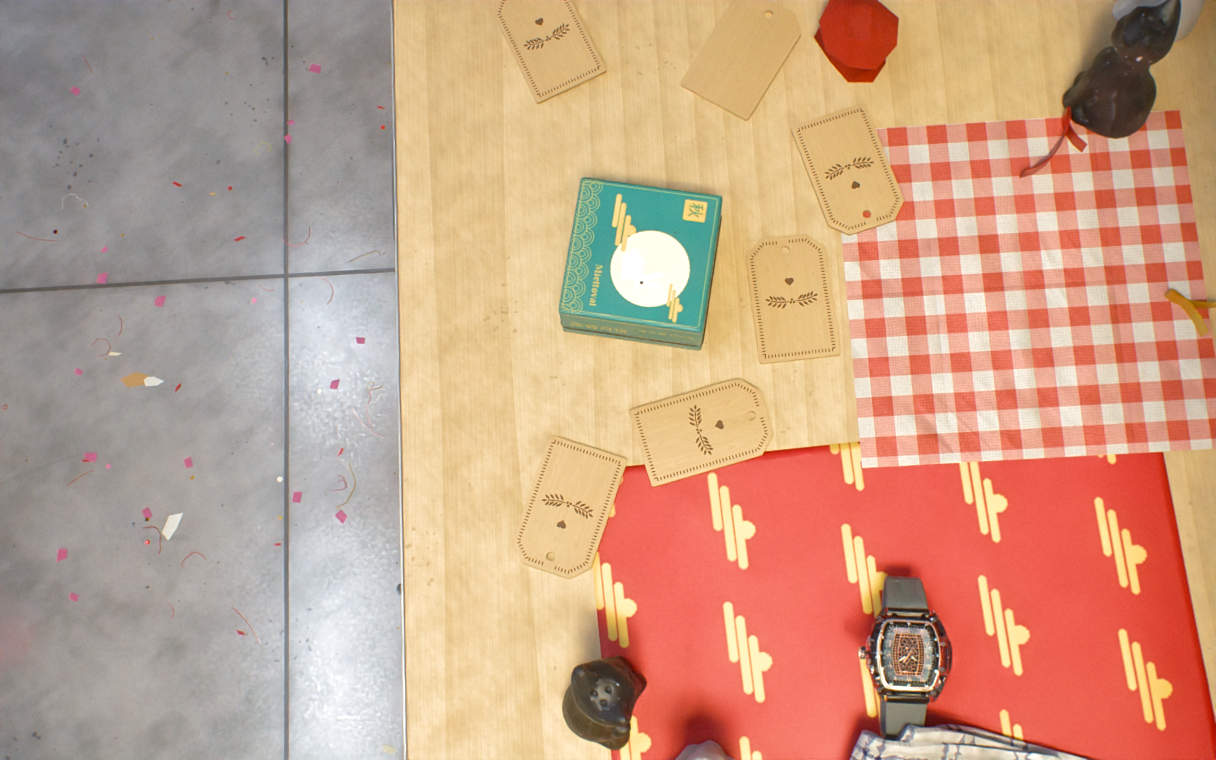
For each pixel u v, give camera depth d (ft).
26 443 6.080
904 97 3.295
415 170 3.290
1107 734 2.974
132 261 6.245
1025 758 2.892
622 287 3.061
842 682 3.011
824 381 3.155
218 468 6.034
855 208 3.224
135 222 6.285
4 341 6.182
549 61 3.325
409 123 3.315
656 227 3.088
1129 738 2.971
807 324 3.175
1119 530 3.065
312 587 5.913
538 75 3.320
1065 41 3.314
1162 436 3.104
